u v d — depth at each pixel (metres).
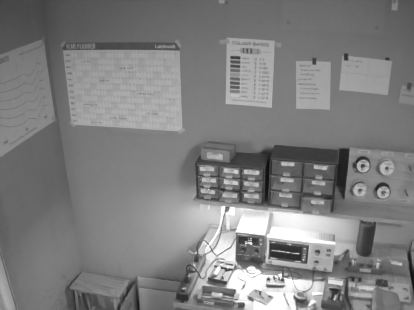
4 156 2.034
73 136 2.460
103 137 2.413
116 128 2.369
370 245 2.147
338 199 2.060
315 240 2.042
